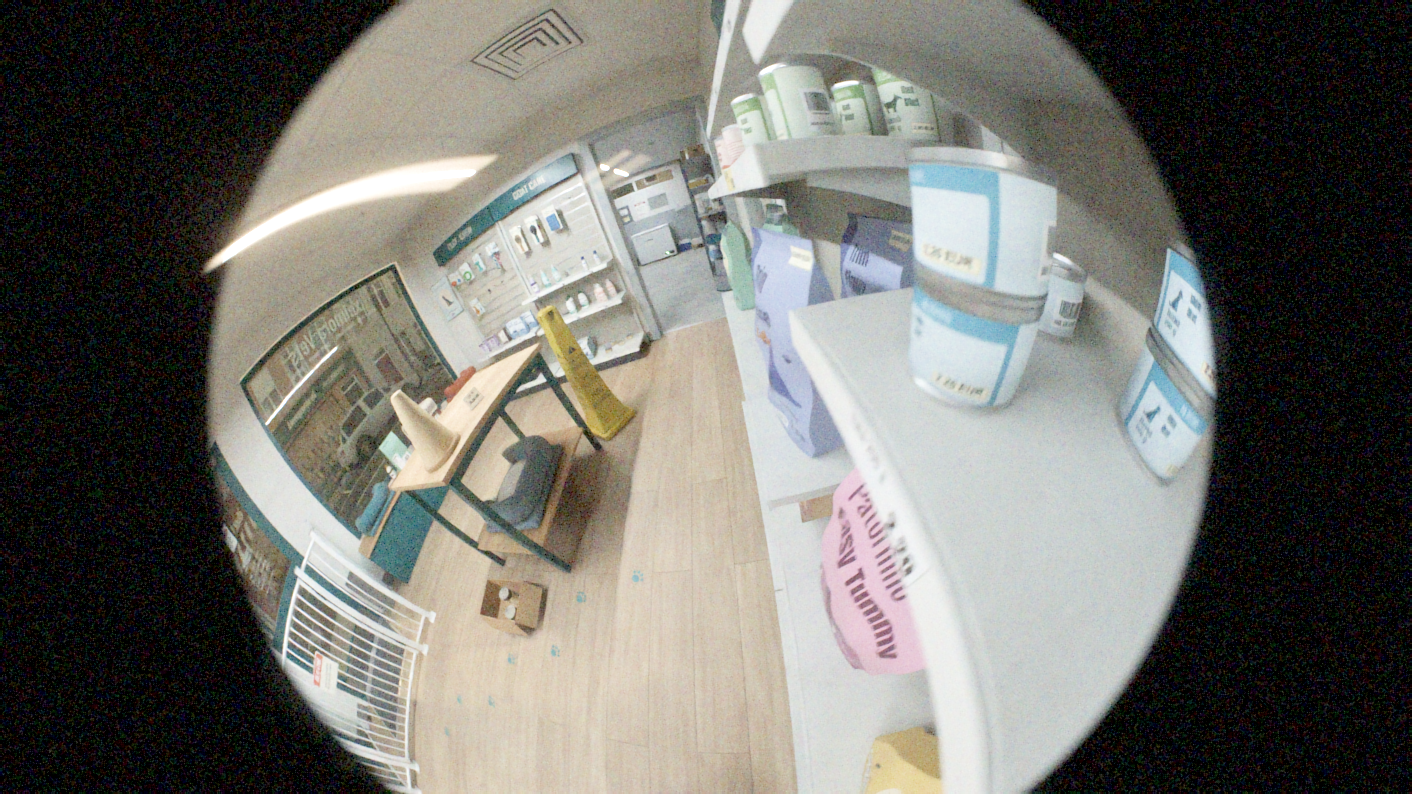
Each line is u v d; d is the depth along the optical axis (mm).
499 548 1081
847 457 445
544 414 2406
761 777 354
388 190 817
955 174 55
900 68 77
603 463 1708
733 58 240
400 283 1816
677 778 379
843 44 74
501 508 1070
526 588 1004
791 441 507
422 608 969
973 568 60
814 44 83
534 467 1259
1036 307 61
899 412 122
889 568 172
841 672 263
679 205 6508
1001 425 93
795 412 436
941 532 75
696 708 617
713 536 1173
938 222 75
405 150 620
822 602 360
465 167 1080
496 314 2533
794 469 460
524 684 686
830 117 194
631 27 655
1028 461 74
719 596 957
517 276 2318
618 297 2390
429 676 577
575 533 1340
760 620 845
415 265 1976
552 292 2475
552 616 977
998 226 54
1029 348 75
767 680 660
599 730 546
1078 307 84
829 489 423
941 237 77
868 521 211
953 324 92
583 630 915
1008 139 84
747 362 739
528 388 2801
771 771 369
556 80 957
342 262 924
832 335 188
